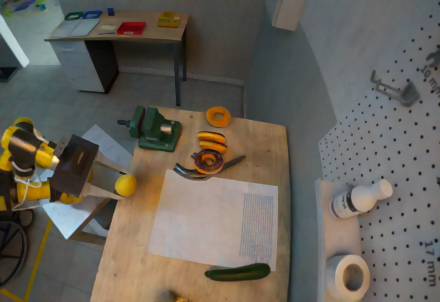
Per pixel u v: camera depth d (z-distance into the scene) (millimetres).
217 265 569
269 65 1240
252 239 607
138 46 2013
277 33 1102
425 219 177
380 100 304
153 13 1620
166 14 1530
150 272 560
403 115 246
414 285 160
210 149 727
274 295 511
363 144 345
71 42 1543
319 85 594
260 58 1517
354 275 256
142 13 1628
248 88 1914
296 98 778
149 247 600
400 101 253
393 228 231
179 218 649
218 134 703
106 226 1167
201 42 1852
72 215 789
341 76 471
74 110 2062
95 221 1272
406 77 239
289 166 765
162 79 2271
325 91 554
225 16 1575
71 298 1165
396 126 261
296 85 788
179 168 716
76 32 1485
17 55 2357
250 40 1722
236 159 724
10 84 2367
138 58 2155
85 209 805
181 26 1482
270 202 668
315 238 483
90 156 474
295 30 821
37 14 3613
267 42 1331
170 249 597
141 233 624
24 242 1295
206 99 2106
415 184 208
